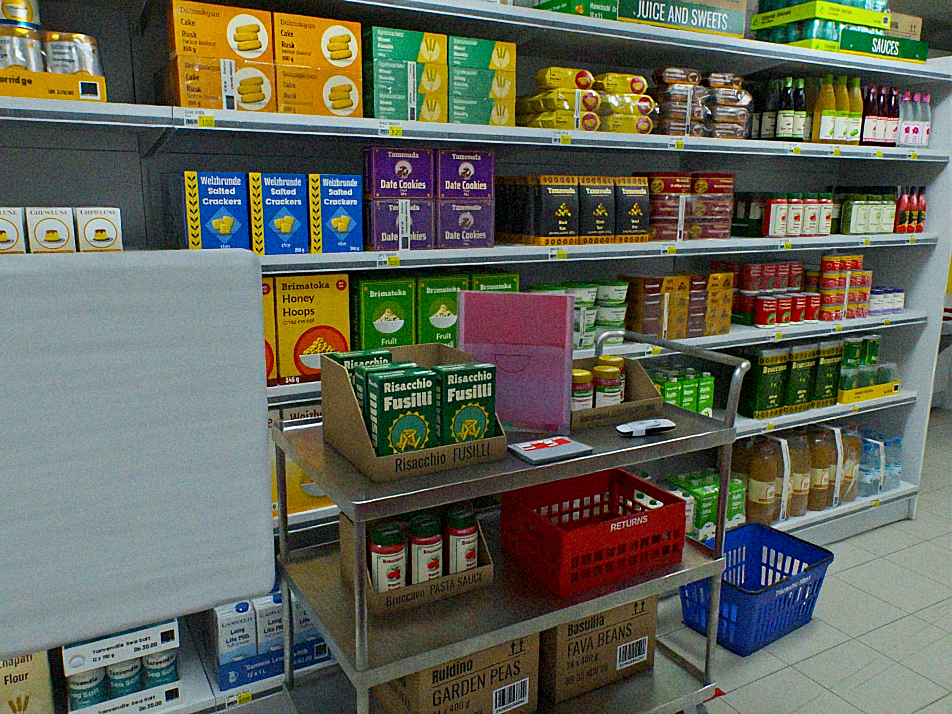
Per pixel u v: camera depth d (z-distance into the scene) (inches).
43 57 65.28
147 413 5.40
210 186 68.28
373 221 76.41
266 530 6.02
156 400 5.42
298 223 72.70
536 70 102.04
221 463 5.73
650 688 74.40
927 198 124.07
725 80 97.54
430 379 58.13
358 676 54.16
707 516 105.96
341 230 74.87
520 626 60.53
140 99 79.11
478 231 82.44
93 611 5.47
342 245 75.22
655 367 107.82
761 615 91.37
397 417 57.32
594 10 85.95
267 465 5.94
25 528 5.16
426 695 64.00
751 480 112.89
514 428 70.09
